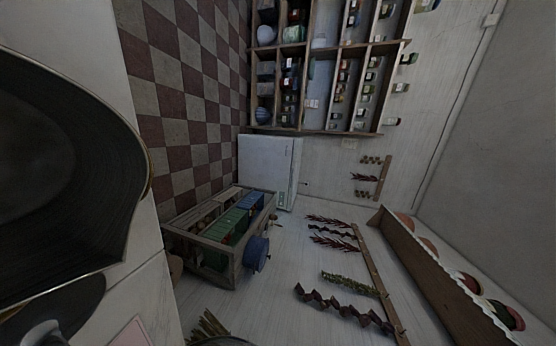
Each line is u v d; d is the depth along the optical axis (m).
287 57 1.753
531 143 0.977
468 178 1.332
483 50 1.355
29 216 0.084
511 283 0.971
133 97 0.752
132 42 0.716
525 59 1.070
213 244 0.835
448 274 0.797
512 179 1.042
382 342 0.704
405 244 1.157
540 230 0.886
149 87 0.814
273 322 0.751
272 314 0.784
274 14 1.617
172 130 0.980
